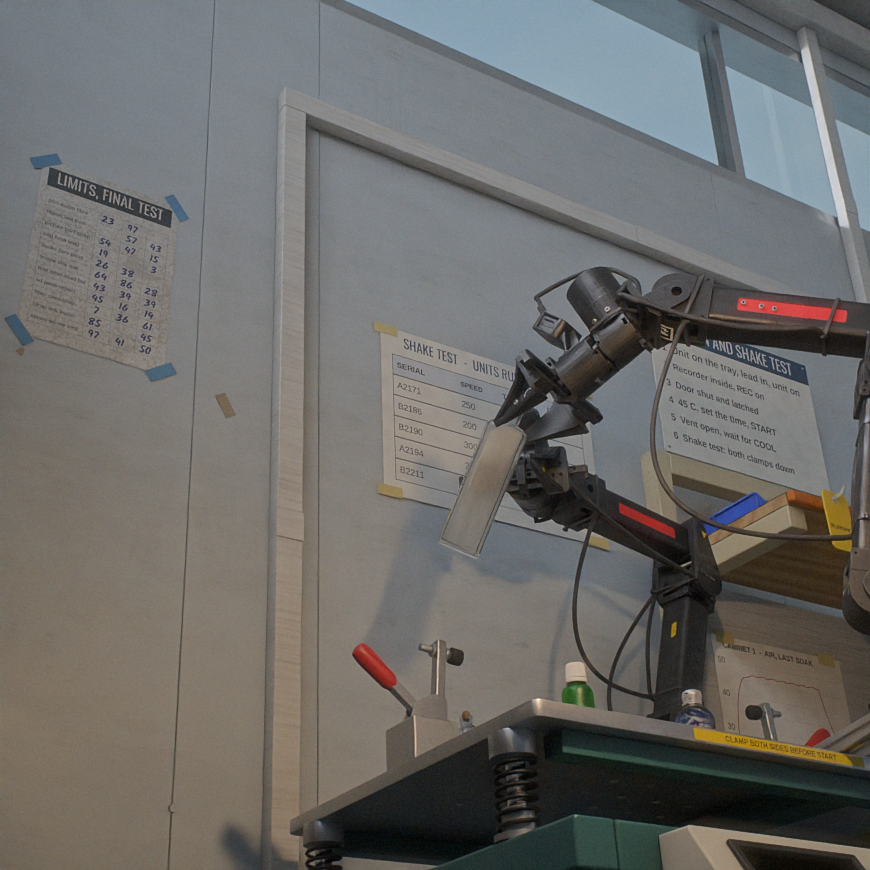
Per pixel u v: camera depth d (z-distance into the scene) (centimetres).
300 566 187.1
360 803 149.7
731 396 260.3
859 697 235.8
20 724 159.7
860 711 234.4
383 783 144.7
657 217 273.3
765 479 254.9
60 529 173.2
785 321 156.9
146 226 201.7
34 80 202.3
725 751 137.4
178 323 197.3
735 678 221.1
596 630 215.7
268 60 231.5
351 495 200.8
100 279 193.1
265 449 196.0
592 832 116.0
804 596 233.2
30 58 203.7
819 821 165.0
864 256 304.7
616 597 221.3
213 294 203.1
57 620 167.7
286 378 200.1
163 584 177.7
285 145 220.9
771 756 139.5
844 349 157.7
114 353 188.9
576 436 232.3
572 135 269.7
